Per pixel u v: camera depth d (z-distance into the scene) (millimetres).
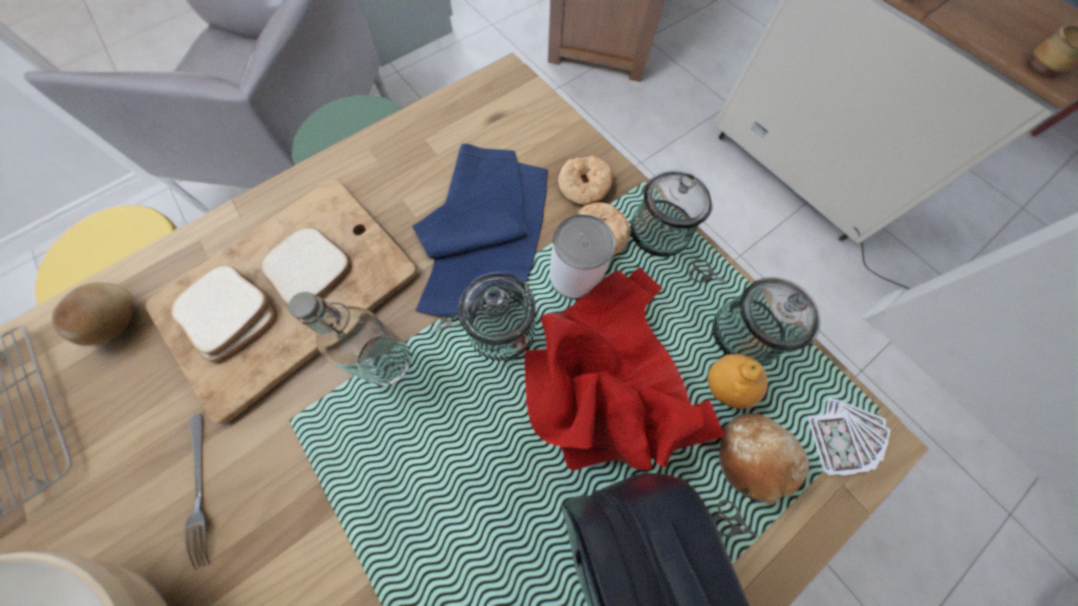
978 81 1040
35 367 552
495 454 525
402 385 560
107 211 986
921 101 1163
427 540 488
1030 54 991
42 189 1572
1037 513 1284
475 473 516
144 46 2173
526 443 530
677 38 2152
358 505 503
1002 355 1213
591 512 359
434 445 530
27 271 1652
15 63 1263
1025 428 1275
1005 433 1338
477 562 479
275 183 694
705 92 2000
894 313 1434
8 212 1557
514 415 543
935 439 1375
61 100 1129
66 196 1641
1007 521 1276
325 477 516
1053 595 1198
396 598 466
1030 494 1305
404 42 2061
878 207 1434
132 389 561
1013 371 1212
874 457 515
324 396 555
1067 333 1049
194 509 496
